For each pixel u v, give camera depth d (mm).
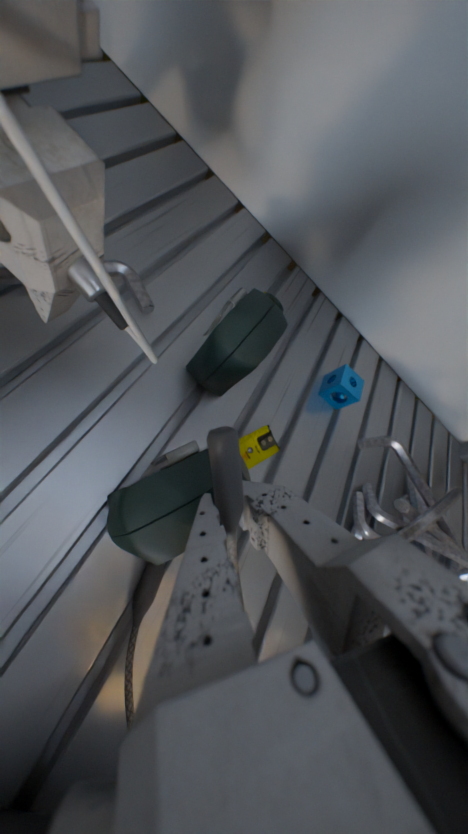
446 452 399
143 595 144
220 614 57
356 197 261
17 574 131
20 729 118
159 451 194
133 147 248
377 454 309
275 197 289
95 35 64
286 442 247
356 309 342
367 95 212
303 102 229
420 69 193
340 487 263
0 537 131
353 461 294
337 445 278
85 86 237
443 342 326
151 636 152
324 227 291
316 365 313
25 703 121
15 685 121
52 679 127
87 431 164
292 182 273
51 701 125
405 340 345
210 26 220
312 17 196
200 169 287
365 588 51
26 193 72
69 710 136
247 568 192
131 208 227
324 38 201
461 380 352
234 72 234
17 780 114
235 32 217
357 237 284
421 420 386
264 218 309
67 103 222
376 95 210
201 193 277
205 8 214
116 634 153
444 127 207
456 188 228
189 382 209
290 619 198
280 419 247
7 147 71
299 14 198
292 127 243
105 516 166
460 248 256
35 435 150
